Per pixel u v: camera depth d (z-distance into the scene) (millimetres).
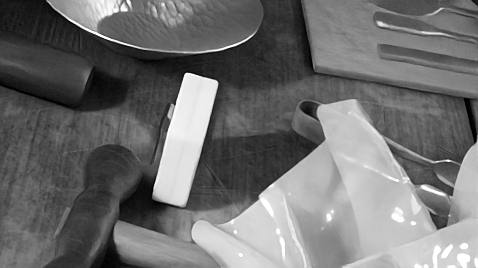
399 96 771
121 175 600
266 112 721
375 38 814
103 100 691
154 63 735
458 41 838
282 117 720
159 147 667
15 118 658
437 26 849
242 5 759
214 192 646
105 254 566
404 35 827
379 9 849
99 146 613
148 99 702
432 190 671
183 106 610
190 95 616
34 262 571
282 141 700
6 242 577
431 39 831
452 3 884
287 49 786
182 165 606
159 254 566
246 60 763
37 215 599
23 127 653
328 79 768
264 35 793
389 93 771
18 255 572
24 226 590
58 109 674
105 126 671
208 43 737
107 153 605
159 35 760
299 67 771
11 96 673
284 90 745
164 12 777
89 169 604
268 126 709
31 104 671
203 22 764
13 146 638
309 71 770
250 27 732
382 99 763
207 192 645
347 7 841
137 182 610
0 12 740
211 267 567
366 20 832
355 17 831
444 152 730
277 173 673
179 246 572
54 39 731
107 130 669
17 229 587
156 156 660
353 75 772
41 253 577
